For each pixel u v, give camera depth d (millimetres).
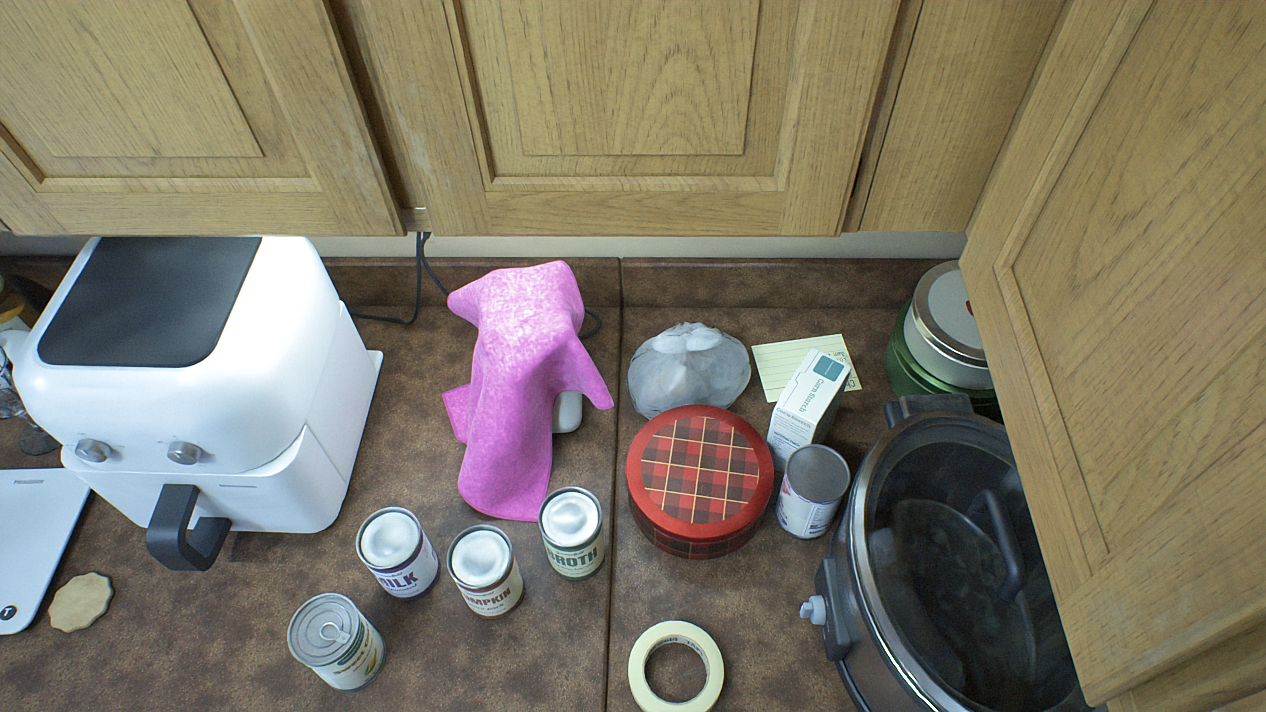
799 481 957
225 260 891
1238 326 346
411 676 942
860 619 809
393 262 1196
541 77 571
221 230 704
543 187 656
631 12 529
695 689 925
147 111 604
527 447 1028
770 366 1187
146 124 614
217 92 588
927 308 1059
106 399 808
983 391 1061
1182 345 382
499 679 938
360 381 1107
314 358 955
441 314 1264
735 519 969
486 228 693
